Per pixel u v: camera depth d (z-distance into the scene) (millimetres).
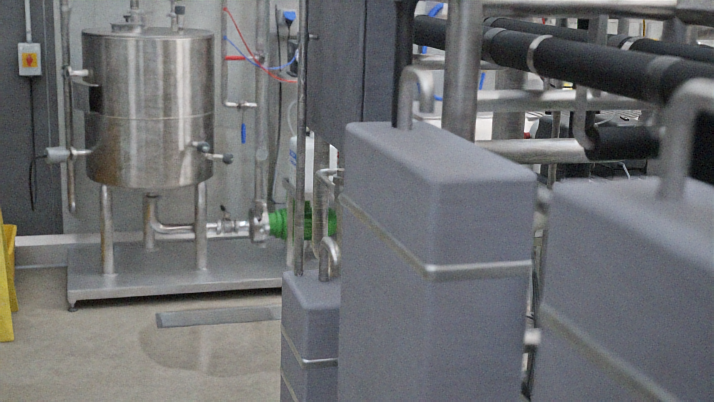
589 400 790
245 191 5045
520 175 1161
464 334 1189
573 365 814
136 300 4355
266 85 4938
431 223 1143
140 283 4287
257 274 4466
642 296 709
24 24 4533
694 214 739
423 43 2130
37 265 4777
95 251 4731
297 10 4765
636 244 715
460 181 1137
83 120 4718
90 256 4649
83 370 3599
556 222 834
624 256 731
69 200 4670
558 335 837
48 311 4184
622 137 1527
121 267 4500
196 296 4433
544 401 869
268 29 4775
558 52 1521
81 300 4331
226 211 5042
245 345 3886
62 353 3747
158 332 3990
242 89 4907
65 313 4167
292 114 5015
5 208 4714
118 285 4251
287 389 1999
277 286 4433
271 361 3739
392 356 1299
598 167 2512
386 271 1311
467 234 1156
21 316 4115
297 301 1872
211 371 3629
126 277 4361
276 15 4730
